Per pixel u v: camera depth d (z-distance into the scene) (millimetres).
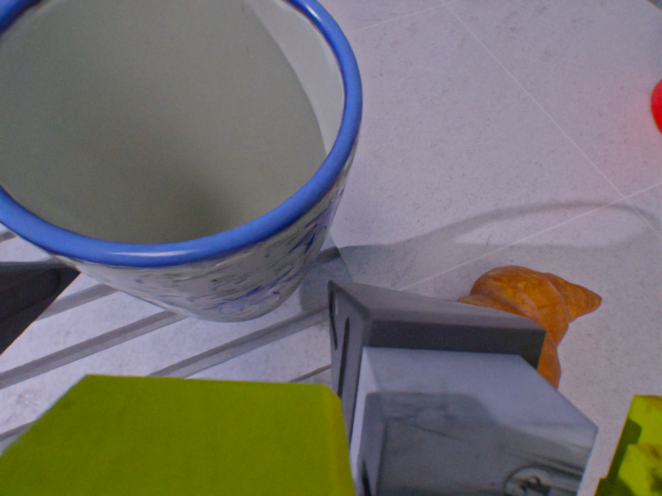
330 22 83
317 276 242
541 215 254
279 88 118
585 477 186
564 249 242
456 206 260
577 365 210
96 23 92
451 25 348
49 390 216
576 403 201
